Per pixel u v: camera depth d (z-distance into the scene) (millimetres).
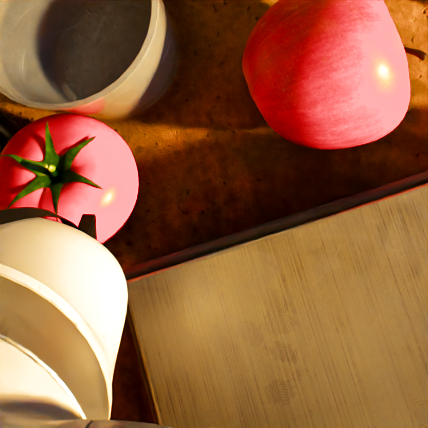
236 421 287
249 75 310
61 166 318
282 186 345
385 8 306
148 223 350
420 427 277
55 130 323
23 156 319
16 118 370
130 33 371
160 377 294
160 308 300
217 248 310
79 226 263
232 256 300
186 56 365
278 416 285
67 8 379
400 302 288
